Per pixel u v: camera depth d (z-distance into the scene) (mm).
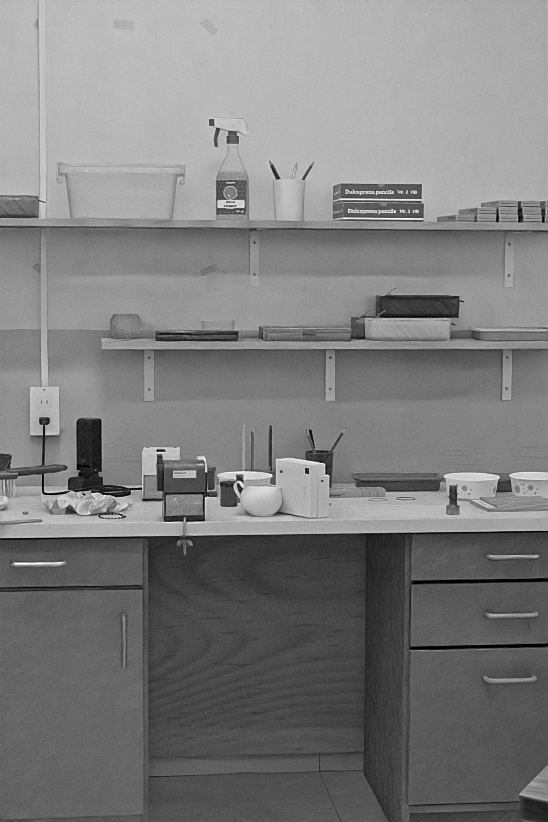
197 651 4062
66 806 3521
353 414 4084
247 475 3885
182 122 3967
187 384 4029
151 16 3935
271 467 3915
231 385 4041
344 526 3494
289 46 3980
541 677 3618
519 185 4078
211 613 4057
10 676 3481
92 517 3509
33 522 3434
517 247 4092
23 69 3912
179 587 4041
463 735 3609
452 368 4102
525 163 4074
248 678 4083
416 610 3570
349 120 4014
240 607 4064
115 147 3954
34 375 3983
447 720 3602
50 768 3509
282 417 4064
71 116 3936
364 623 4104
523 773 3634
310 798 3951
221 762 4120
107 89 3939
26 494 3848
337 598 4090
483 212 3876
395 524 3507
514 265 4095
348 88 4006
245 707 4089
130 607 3497
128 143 3957
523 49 4047
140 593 3496
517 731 3623
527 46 4047
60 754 3509
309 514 3500
